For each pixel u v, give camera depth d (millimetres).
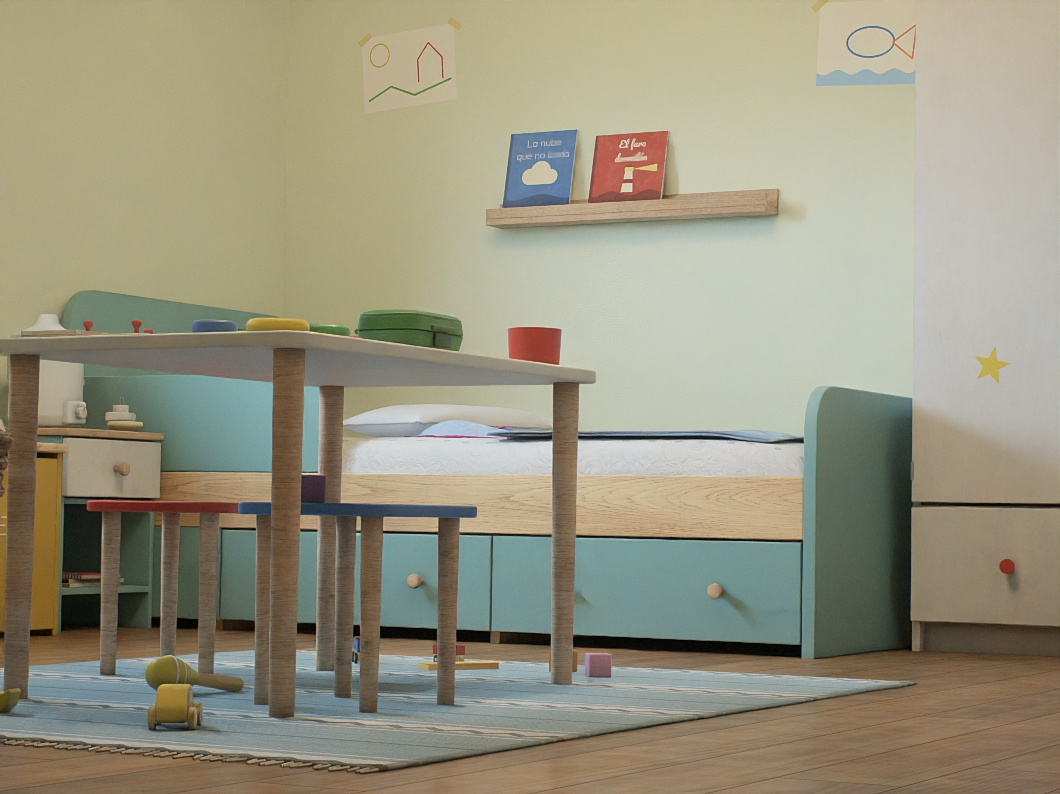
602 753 2804
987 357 5054
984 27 5095
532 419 5789
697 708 3431
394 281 6447
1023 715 3461
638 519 4975
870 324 5774
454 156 6375
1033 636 5025
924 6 5164
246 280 6467
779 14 5934
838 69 5848
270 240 6569
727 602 4867
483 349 6300
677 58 6066
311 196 6595
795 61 5906
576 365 6162
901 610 5212
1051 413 4980
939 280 5115
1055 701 3743
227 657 4428
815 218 5858
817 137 5867
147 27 6094
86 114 5877
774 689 3833
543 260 6226
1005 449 5025
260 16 6536
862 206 5800
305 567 5377
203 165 6300
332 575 4103
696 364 5995
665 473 4986
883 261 5766
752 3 5971
